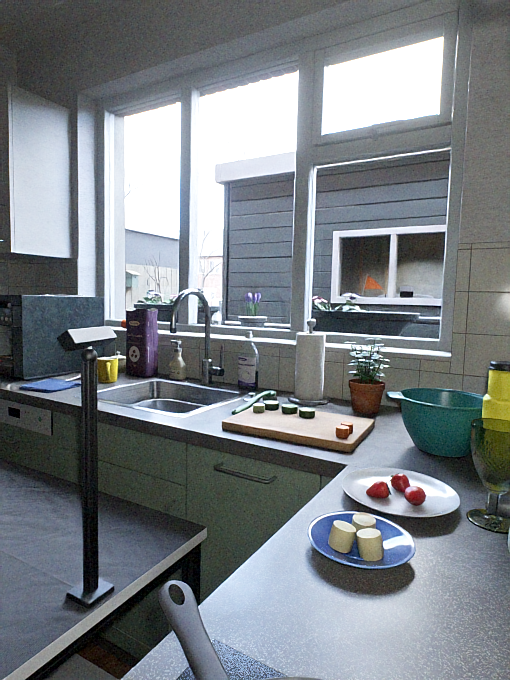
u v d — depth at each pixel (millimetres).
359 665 427
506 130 1293
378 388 1372
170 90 2069
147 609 1356
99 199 2357
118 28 2051
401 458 999
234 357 1822
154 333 1931
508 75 1282
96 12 2095
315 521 664
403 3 1506
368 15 1574
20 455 1655
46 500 1182
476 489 841
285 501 1083
